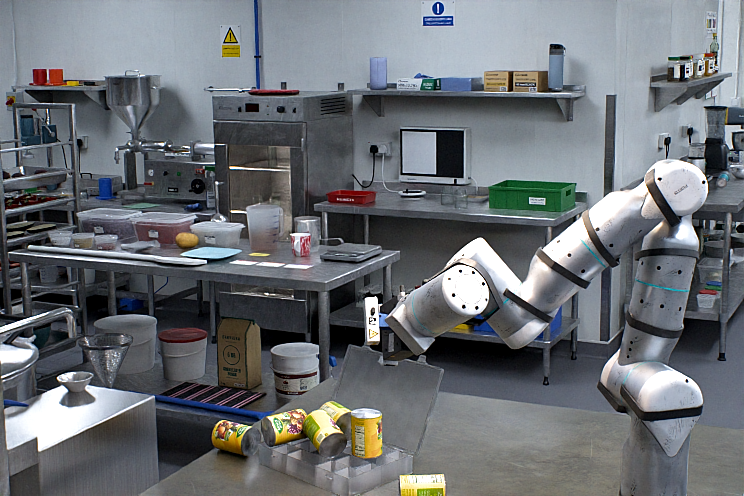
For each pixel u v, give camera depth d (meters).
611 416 3.224
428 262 6.959
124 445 2.882
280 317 6.699
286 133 6.476
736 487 2.716
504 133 6.614
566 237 2.158
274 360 5.058
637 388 2.153
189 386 5.239
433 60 6.728
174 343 5.291
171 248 5.163
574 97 6.402
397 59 6.825
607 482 2.754
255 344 5.200
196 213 6.853
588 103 6.373
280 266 4.768
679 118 8.004
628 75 6.567
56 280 7.698
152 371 5.491
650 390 2.116
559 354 6.677
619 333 6.792
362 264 4.791
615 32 6.244
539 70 6.462
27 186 5.429
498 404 3.338
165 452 5.182
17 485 2.646
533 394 5.953
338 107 6.789
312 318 6.678
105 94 7.759
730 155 7.949
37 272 7.964
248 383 5.186
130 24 7.612
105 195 7.467
